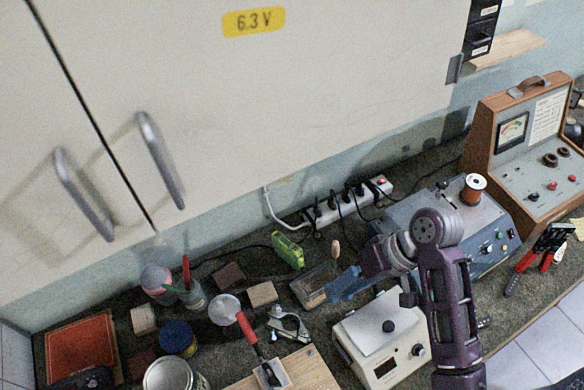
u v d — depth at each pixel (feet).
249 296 3.046
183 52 1.064
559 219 3.306
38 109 0.951
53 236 1.256
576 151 3.462
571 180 3.217
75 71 0.939
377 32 1.354
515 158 3.459
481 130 3.171
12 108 0.910
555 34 3.779
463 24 1.532
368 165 3.718
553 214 3.022
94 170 1.175
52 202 1.167
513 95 3.040
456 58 1.662
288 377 2.453
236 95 1.260
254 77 1.245
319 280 3.138
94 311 3.095
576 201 3.149
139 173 1.276
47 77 0.909
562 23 3.700
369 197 3.533
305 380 2.582
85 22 0.869
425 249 1.790
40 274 1.335
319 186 3.565
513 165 3.405
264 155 1.513
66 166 1.112
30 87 0.901
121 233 1.414
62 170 1.008
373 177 3.827
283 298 3.072
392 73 1.540
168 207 1.448
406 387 2.537
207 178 1.448
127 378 2.709
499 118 3.035
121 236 1.424
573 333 5.035
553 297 2.831
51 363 2.758
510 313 2.795
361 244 3.340
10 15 0.771
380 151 3.658
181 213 1.504
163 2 0.936
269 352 2.792
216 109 1.259
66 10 0.827
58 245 1.293
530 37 3.268
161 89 1.110
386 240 2.029
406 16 1.362
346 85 1.467
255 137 1.427
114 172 1.221
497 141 3.146
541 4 3.301
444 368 1.670
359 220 3.506
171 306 3.091
